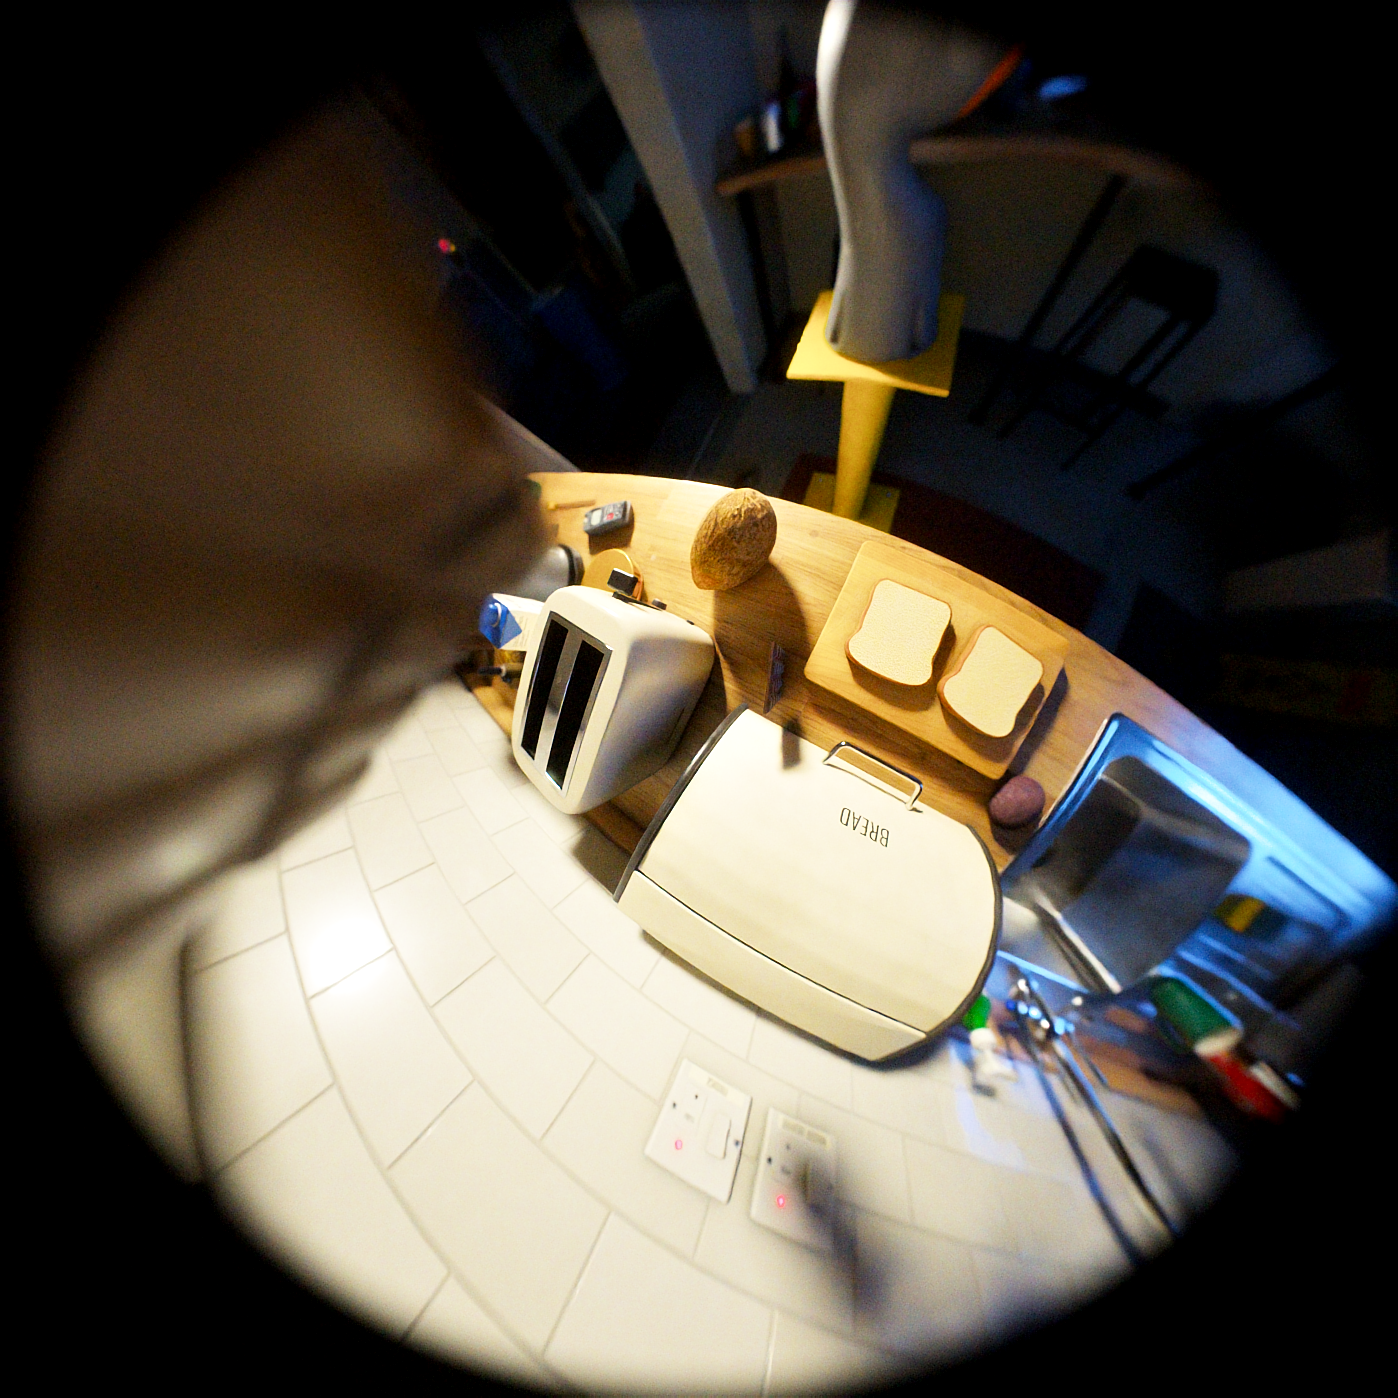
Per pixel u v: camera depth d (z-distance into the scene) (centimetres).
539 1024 14.6
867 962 16.1
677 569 39.1
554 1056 12.8
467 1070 9.0
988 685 22.1
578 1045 14.3
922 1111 11.8
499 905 23.1
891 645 26.1
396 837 22.0
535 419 153.7
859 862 19.9
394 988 10.9
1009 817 22.0
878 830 21.8
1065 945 23.7
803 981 17.3
